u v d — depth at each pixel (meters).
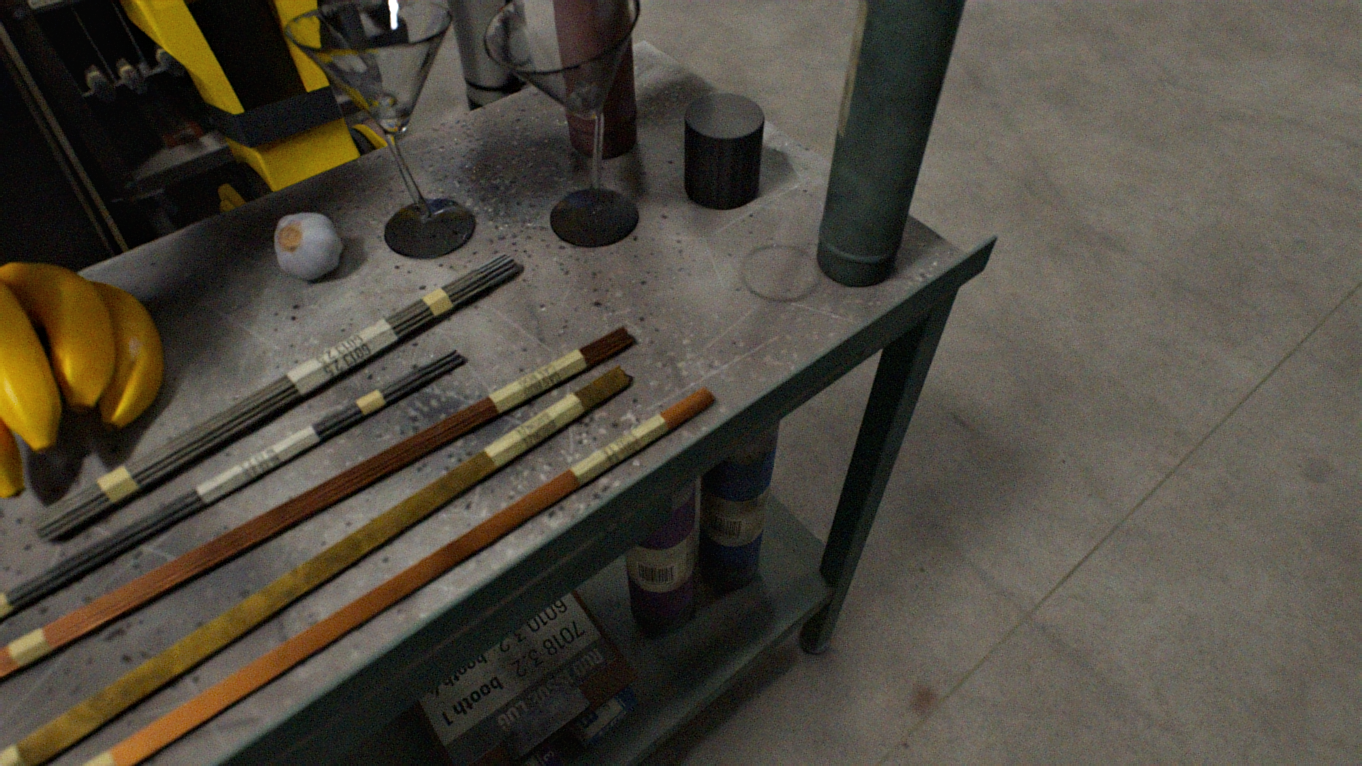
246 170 0.919
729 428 0.536
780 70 2.321
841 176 0.579
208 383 0.581
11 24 1.396
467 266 0.657
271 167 0.890
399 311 0.601
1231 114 2.195
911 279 0.650
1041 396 1.590
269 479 0.531
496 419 0.562
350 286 0.643
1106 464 1.493
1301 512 1.432
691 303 0.633
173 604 0.478
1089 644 1.282
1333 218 1.928
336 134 0.922
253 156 0.887
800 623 1.075
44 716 0.438
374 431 0.556
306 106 0.884
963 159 2.064
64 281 0.545
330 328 0.615
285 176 0.904
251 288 0.641
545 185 0.723
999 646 1.279
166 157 1.718
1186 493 1.455
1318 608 1.321
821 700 1.226
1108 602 1.326
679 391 0.578
